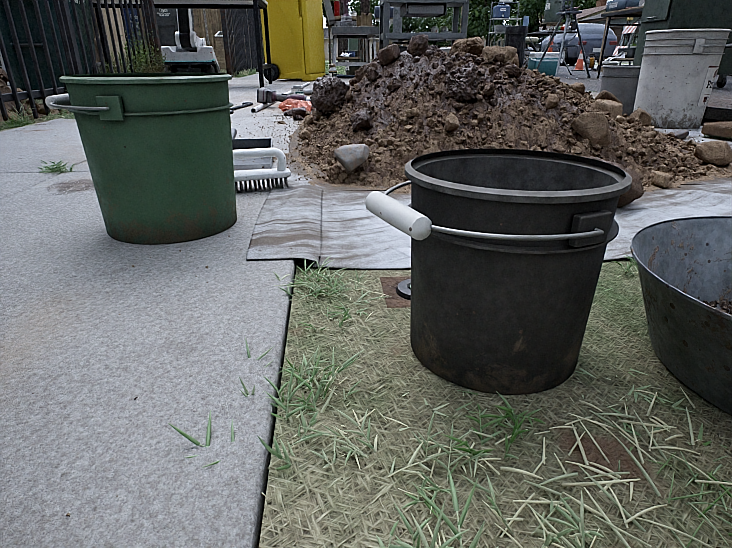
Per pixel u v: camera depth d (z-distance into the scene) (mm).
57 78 3505
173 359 456
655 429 390
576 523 312
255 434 365
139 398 404
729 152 1294
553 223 360
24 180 1128
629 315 564
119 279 621
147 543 283
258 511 309
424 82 1417
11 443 357
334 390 427
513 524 311
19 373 436
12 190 1042
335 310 564
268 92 2719
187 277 627
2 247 727
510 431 389
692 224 570
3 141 1661
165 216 720
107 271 645
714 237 575
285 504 313
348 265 691
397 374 459
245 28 8704
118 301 565
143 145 672
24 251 712
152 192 701
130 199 706
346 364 428
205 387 417
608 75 2298
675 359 440
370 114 1448
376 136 1318
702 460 361
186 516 300
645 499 329
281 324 517
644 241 528
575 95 1440
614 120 1420
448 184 372
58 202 955
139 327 510
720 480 343
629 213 911
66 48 2652
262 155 1013
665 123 2003
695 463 358
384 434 384
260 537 290
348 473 343
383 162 1169
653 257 543
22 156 1405
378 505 321
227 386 418
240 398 403
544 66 8073
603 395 430
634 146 1234
